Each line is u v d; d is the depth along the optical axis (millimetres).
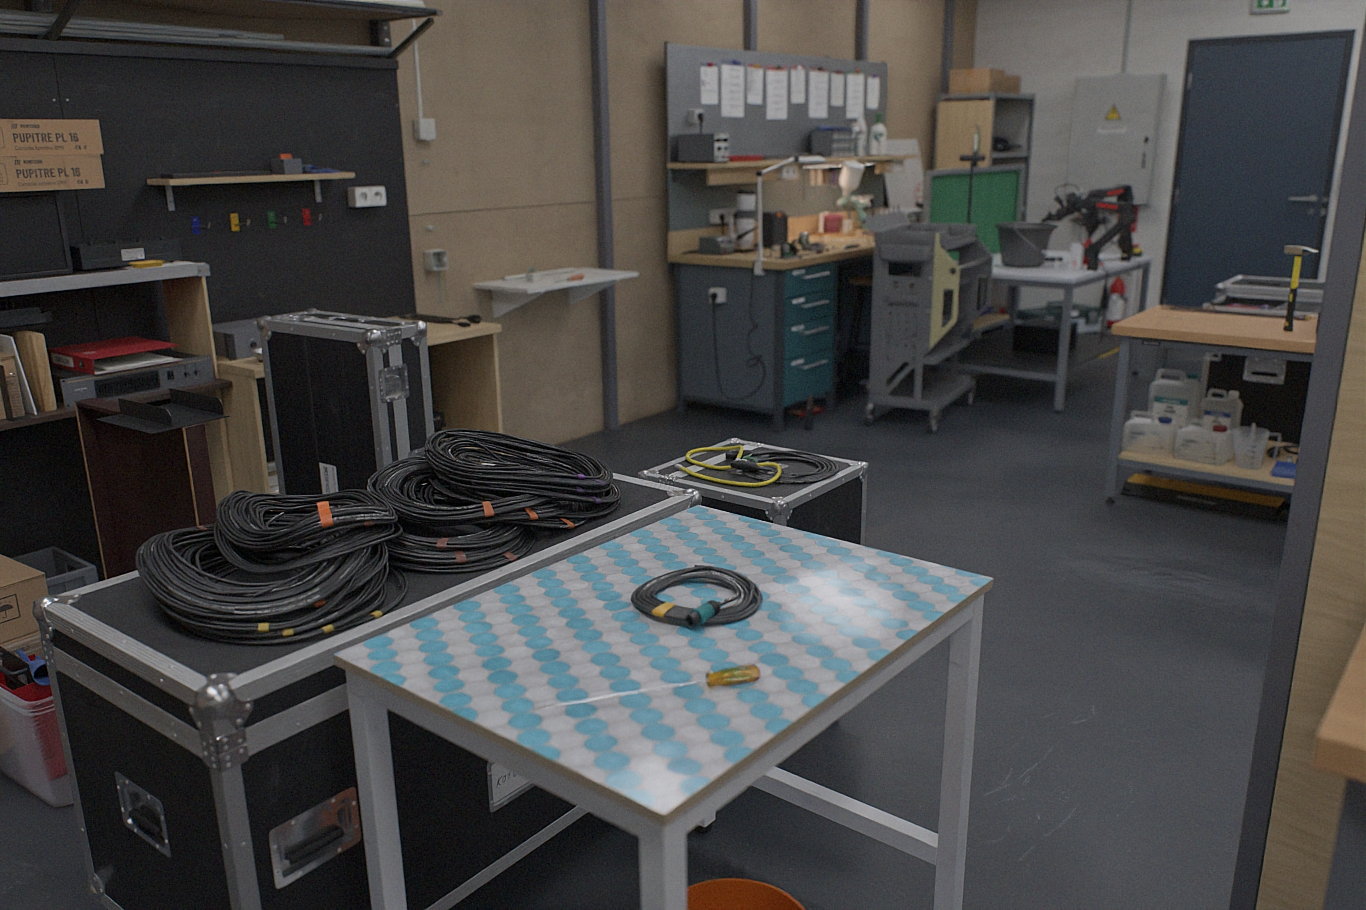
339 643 1748
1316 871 1825
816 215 7039
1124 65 8003
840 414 6175
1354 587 1690
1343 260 1599
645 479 2751
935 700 3035
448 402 4686
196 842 1733
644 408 6157
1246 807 1873
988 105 7889
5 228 3184
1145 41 7893
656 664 1612
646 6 5626
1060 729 2878
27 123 3186
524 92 5078
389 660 1637
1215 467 4355
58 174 3242
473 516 2100
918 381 5775
